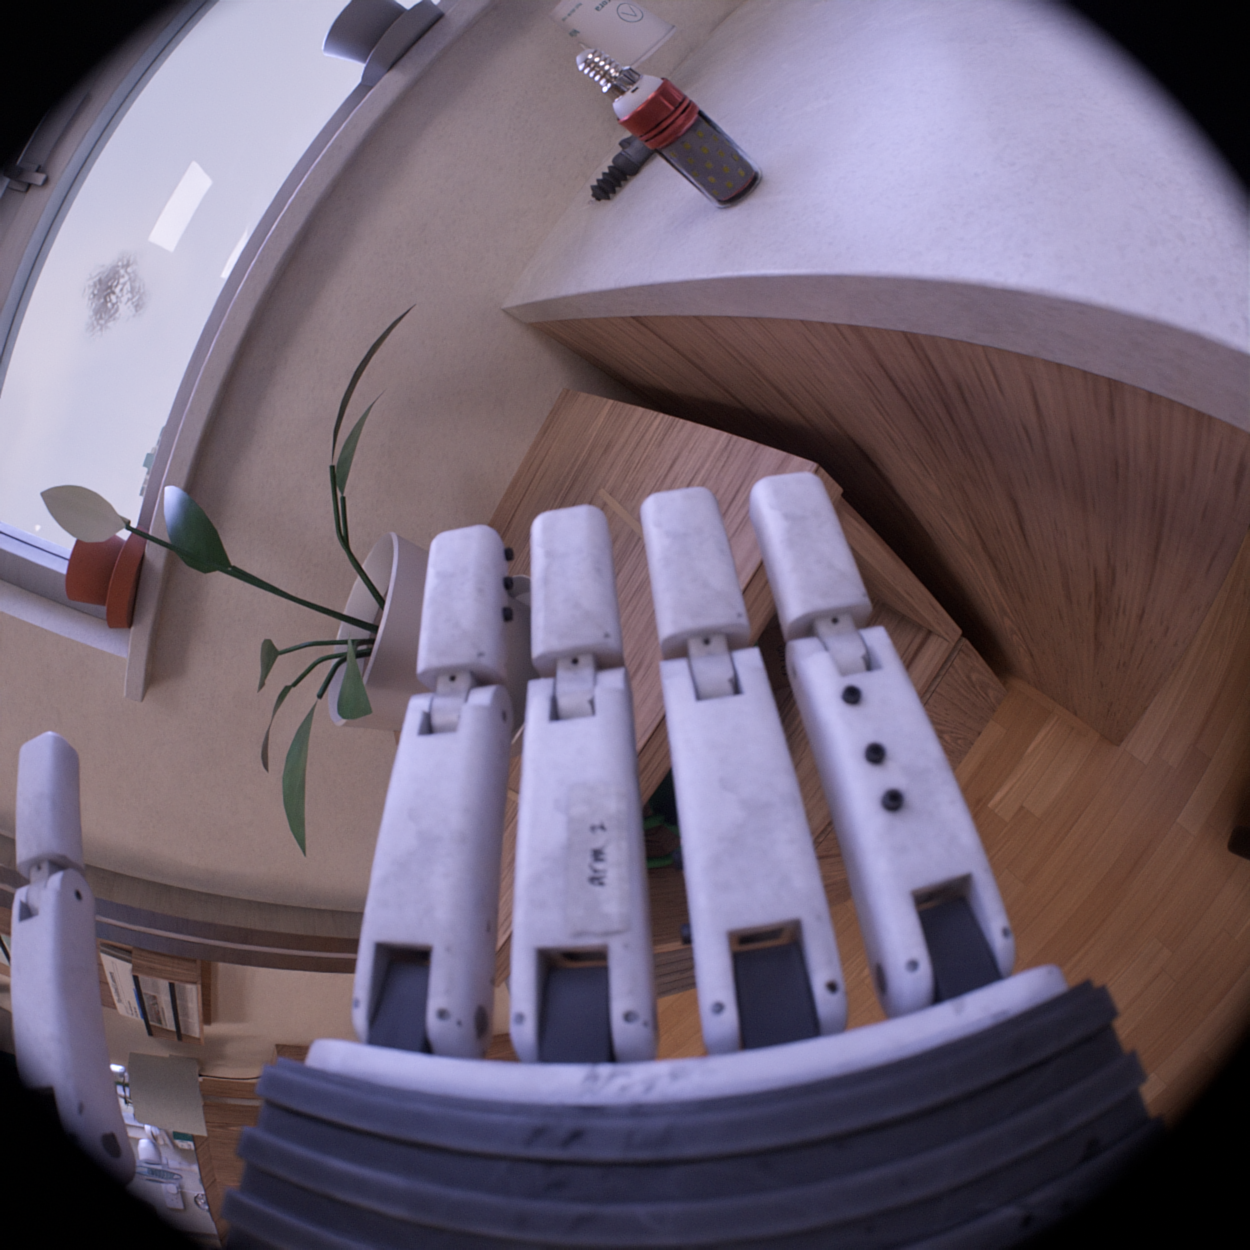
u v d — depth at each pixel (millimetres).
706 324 251
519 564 460
